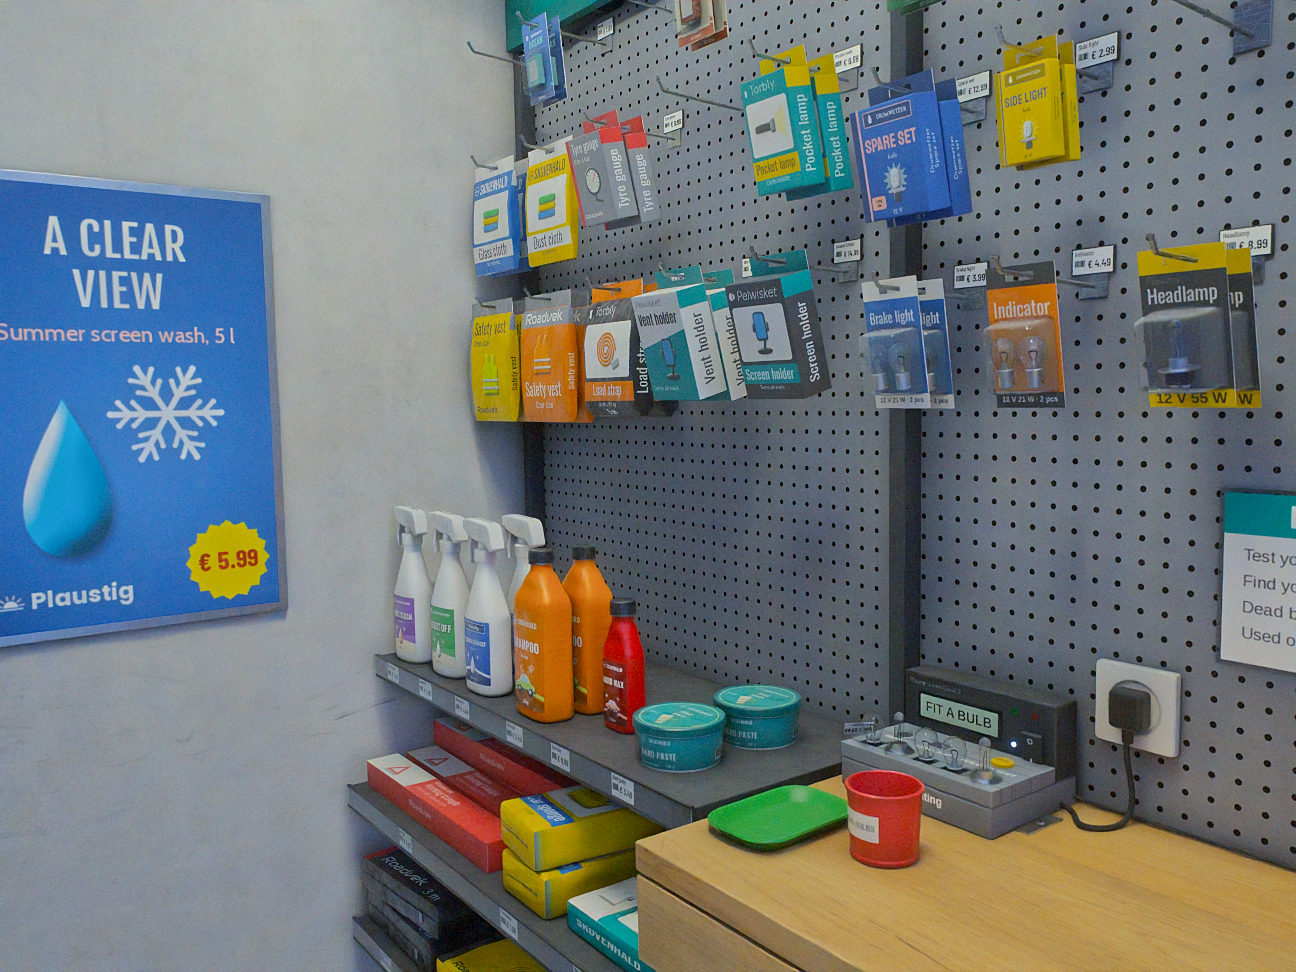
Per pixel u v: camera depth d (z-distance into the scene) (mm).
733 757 1295
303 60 1736
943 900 922
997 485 1201
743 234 1518
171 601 1650
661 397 1459
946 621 1271
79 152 1553
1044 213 1132
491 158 1949
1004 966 815
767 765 1265
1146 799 1082
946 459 1256
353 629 1844
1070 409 1122
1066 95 995
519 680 1475
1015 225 1161
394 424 1867
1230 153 976
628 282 1553
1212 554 1012
